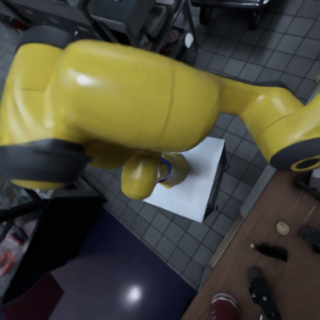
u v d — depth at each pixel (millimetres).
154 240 1670
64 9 1169
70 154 203
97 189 1999
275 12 1560
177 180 804
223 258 641
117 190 1899
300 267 558
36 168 197
